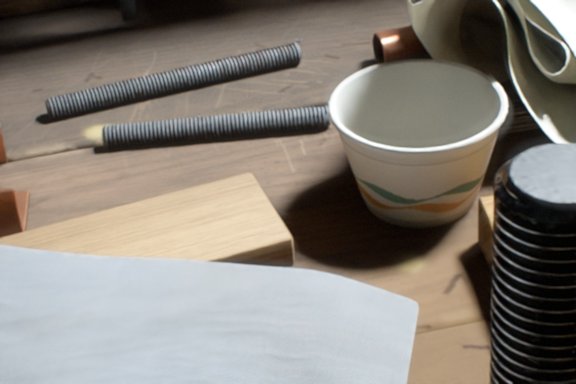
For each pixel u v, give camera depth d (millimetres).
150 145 544
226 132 541
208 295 443
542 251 294
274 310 434
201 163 531
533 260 297
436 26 506
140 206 489
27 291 450
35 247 473
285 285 445
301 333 423
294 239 487
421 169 464
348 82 496
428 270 467
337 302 437
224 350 419
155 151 540
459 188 476
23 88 589
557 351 309
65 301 444
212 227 475
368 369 411
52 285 452
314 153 531
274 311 433
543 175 296
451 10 526
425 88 508
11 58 612
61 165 537
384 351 420
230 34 616
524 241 293
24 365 418
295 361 412
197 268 455
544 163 300
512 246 298
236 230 473
